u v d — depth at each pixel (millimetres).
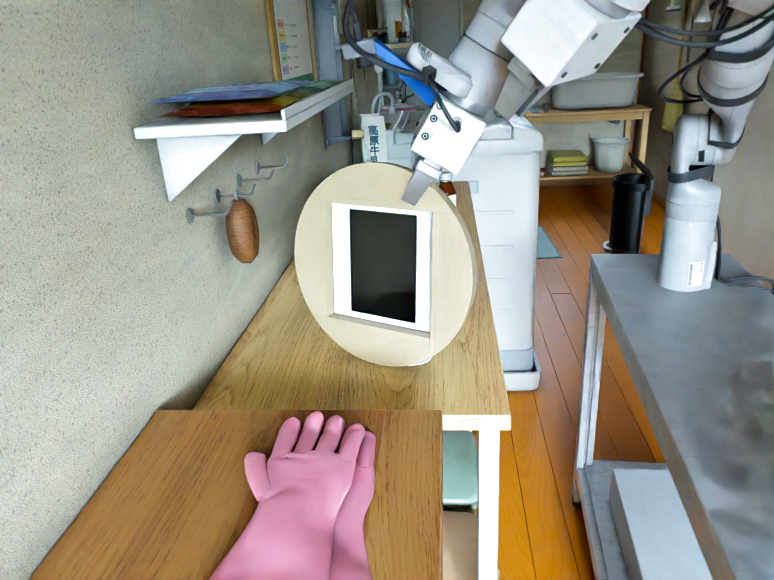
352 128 1989
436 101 635
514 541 1537
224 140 662
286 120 606
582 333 2569
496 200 1954
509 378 2163
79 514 511
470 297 718
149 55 660
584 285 3049
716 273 1187
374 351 813
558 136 4882
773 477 676
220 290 854
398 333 784
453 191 1374
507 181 1927
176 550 467
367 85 2561
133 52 626
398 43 2369
